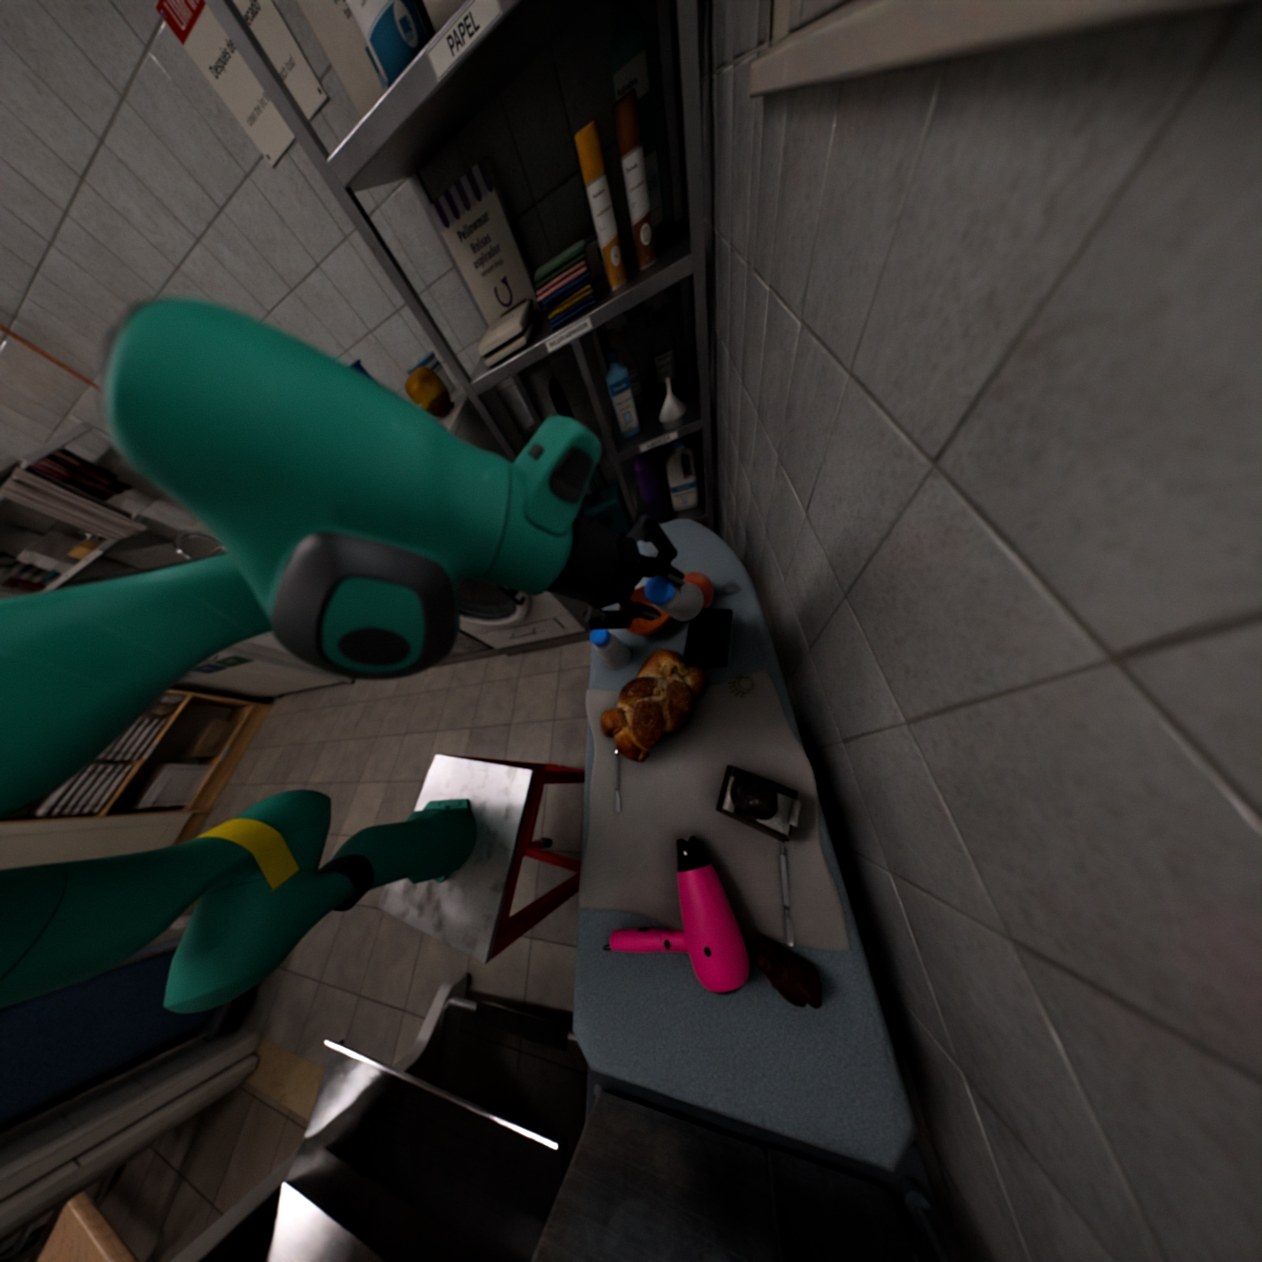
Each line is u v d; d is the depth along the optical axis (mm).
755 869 362
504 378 789
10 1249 1158
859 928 419
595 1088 368
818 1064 282
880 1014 285
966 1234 277
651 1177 278
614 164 734
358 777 1964
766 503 538
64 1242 433
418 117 491
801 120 255
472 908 599
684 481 1152
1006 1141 210
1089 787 129
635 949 346
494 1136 585
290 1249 589
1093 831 130
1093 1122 150
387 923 1427
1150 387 96
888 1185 273
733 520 907
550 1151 550
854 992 294
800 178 270
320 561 127
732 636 513
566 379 1130
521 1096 983
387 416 123
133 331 85
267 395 100
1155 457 97
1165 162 87
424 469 133
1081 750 130
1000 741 167
